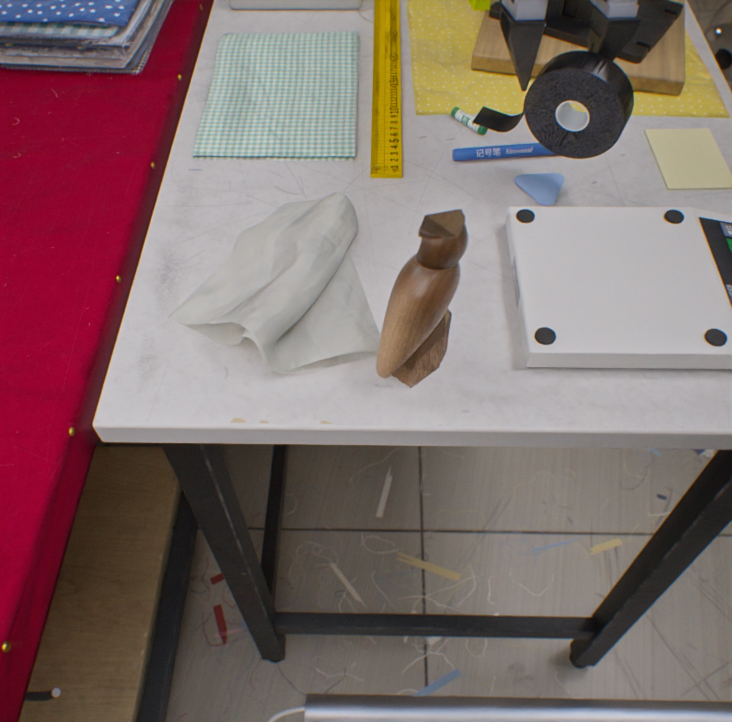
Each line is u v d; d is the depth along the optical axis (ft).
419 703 3.618
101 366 1.884
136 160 2.278
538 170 2.239
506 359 1.806
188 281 1.978
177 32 2.732
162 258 2.032
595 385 1.755
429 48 2.655
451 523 4.222
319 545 4.148
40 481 1.608
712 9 7.646
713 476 2.148
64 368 1.795
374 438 1.724
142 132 2.365
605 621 3.155
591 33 1.889
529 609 3.920
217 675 3.739
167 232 2.095
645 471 4.408
